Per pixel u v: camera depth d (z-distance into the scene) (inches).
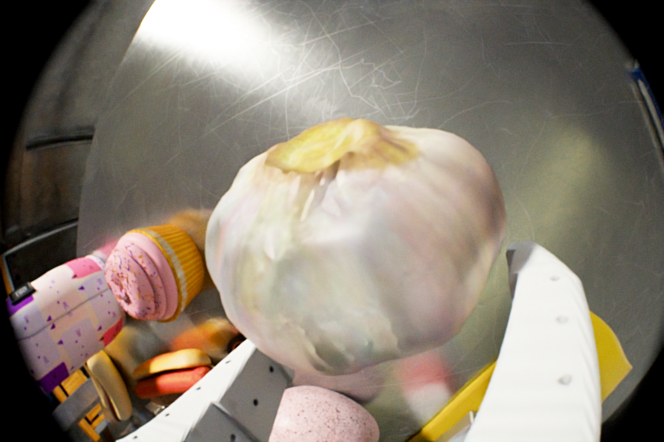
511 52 3.95
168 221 6.33
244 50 4.89
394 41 4.40
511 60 4.01
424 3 4.01
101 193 6.71
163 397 7.26
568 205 4.52
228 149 5.54
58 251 39.90
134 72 5.41
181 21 4.83
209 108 5.37
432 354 5.97
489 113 4.45
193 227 6.21
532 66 3.93
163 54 5.15
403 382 6.33
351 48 4.58
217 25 4.78
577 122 3.99
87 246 7.60
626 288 4.51
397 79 4.61
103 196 6.71
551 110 4.10
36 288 4.24
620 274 4.49
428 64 4.42
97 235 7.25
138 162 6.09
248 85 5.10
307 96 4.99
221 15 4.69
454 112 4.59
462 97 4.48
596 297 4.81
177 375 6.30
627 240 4.24
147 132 5.80
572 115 3.99
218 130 5.47
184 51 5.06
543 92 4.04
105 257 7.40
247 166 2.13
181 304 5.43
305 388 6.04
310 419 5.06
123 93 5.64
